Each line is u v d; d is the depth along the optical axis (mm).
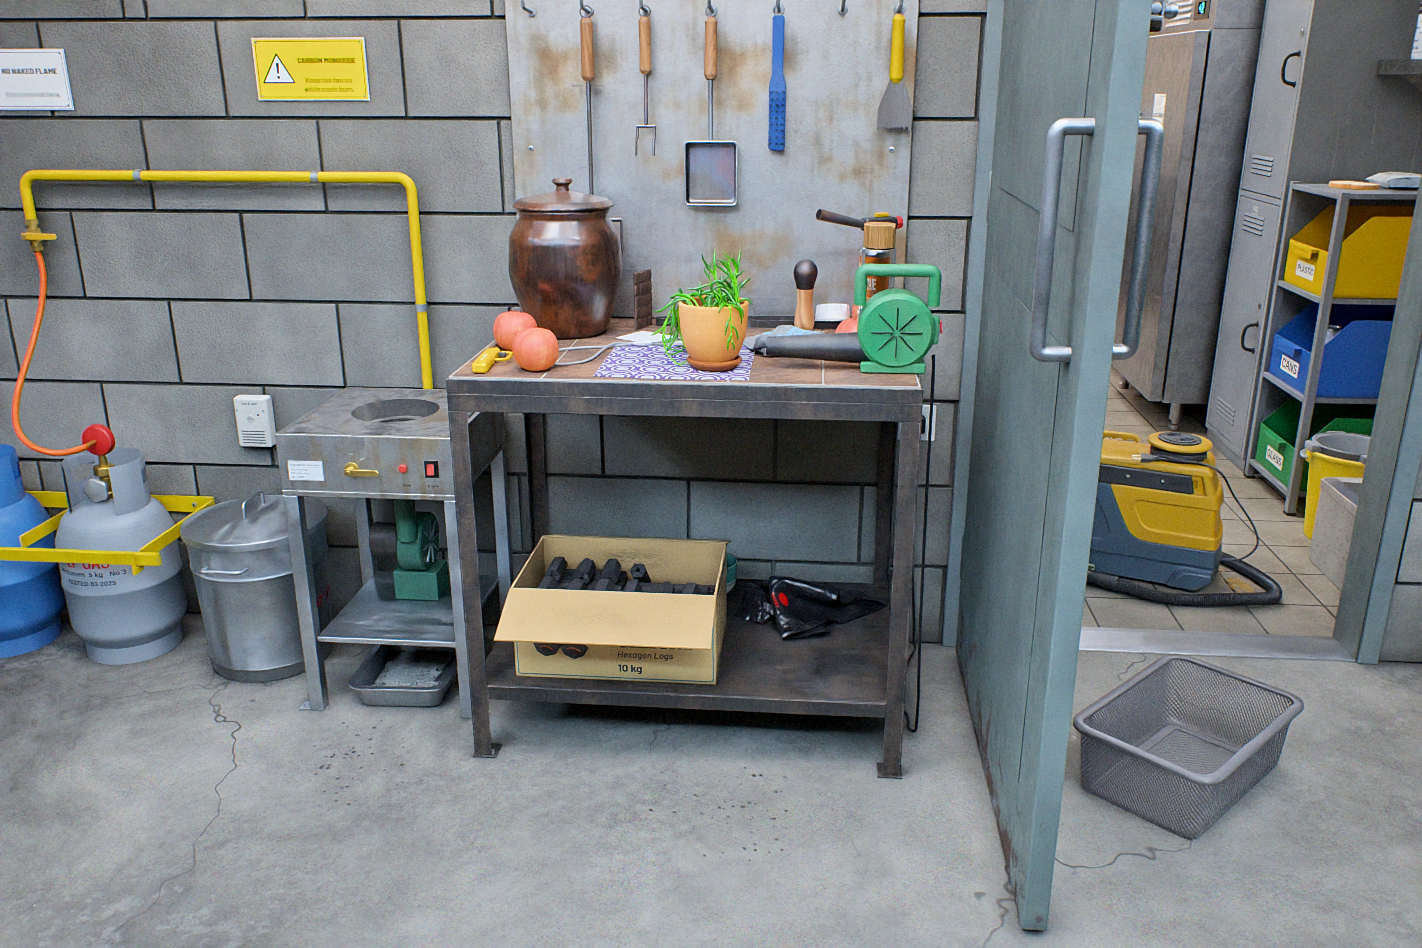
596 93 2370
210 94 2454
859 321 2008
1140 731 2311
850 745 2301
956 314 2460
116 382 2701
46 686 2529
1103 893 1882
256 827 2051
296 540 2304
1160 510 2958
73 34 2440
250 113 2459
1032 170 1856
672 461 2626
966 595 2496
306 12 2392
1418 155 3515
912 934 1792
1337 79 3468
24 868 1945
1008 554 1978
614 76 2356
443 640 2367
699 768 2225
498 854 1979
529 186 2444
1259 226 3777
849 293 2455
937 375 2506
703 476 2631
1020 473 1887
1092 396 1505
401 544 2482
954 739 2322
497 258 2511
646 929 1804
